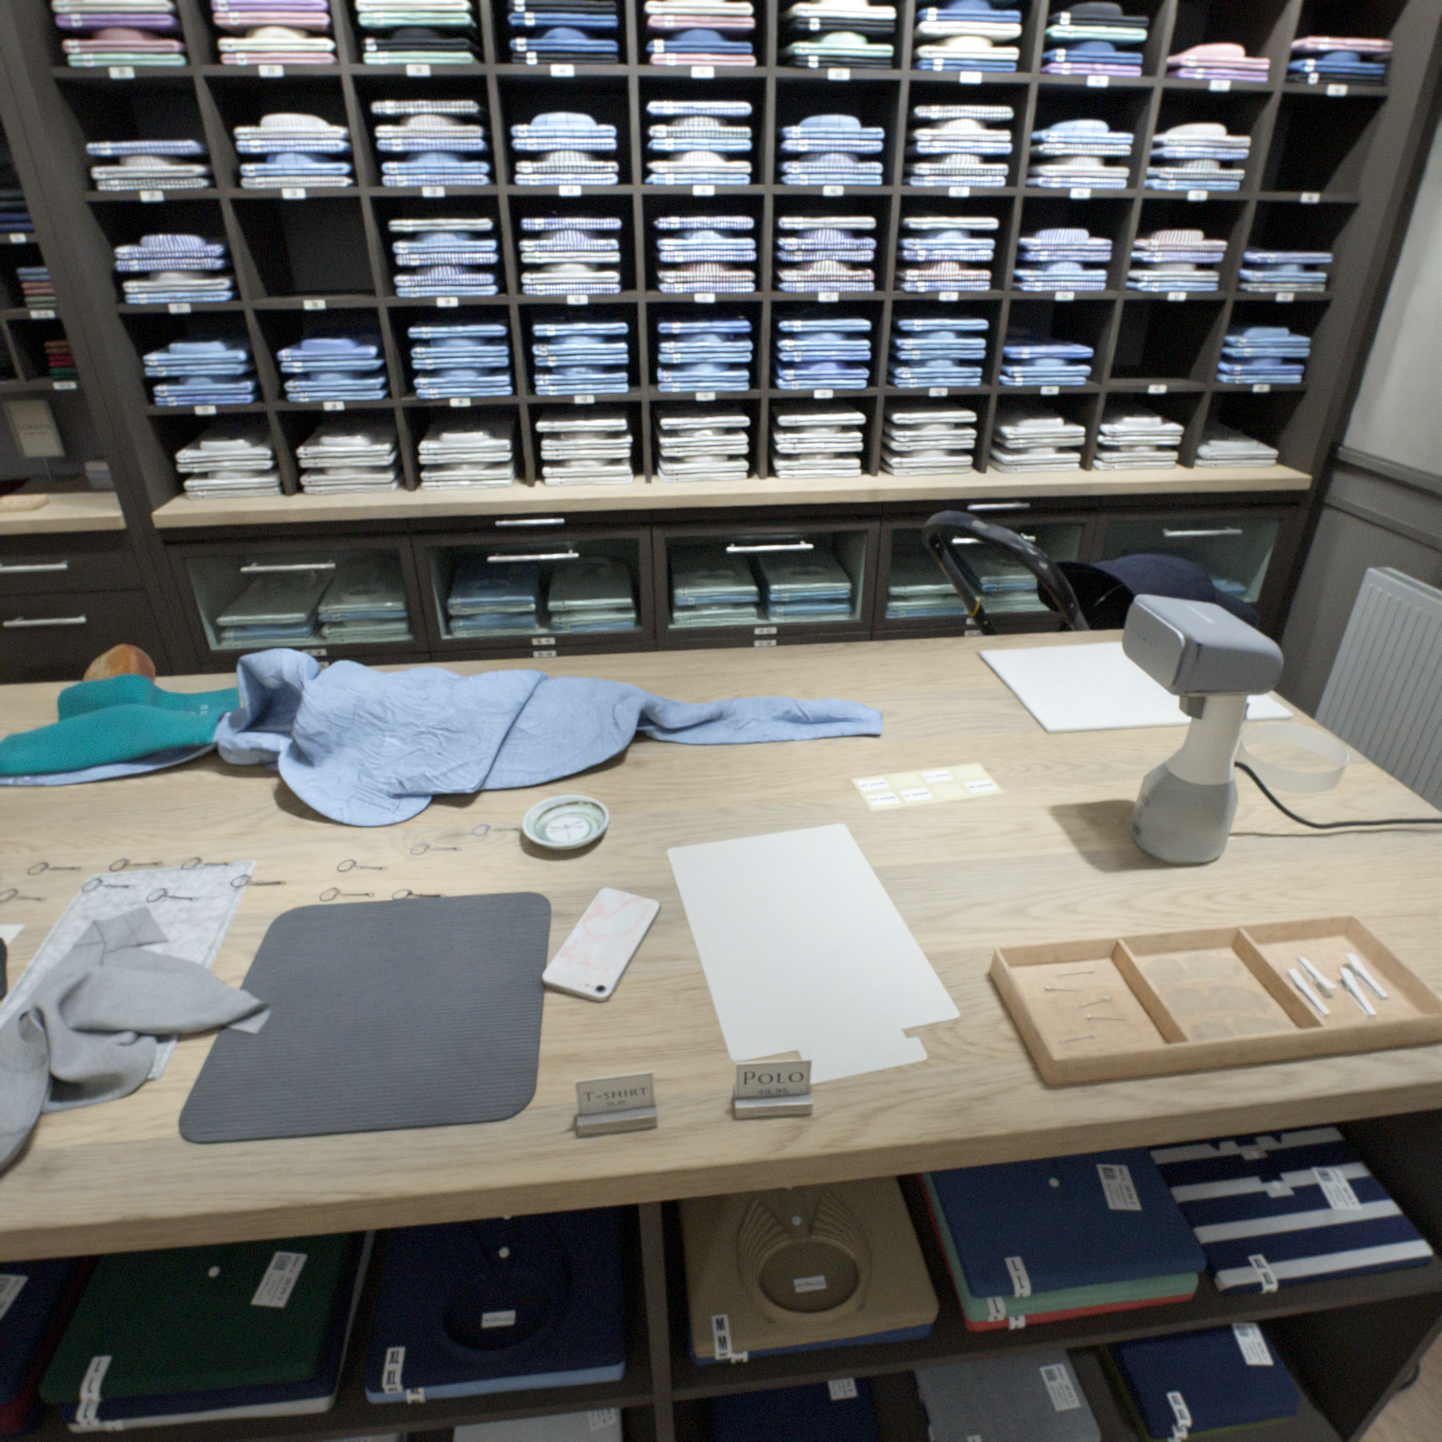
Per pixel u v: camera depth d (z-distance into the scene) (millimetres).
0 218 1991
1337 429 2582
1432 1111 1014
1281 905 908
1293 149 2490
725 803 1071
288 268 2377
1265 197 2249
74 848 994
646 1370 915
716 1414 1171
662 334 2380
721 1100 710
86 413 2512
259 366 2180
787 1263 964
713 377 2318
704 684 1343
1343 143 2316
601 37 2056
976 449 2533
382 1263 1010
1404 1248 994
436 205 2371
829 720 1223
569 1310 922
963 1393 1194
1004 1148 694
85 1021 740
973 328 2329
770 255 2192
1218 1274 977
